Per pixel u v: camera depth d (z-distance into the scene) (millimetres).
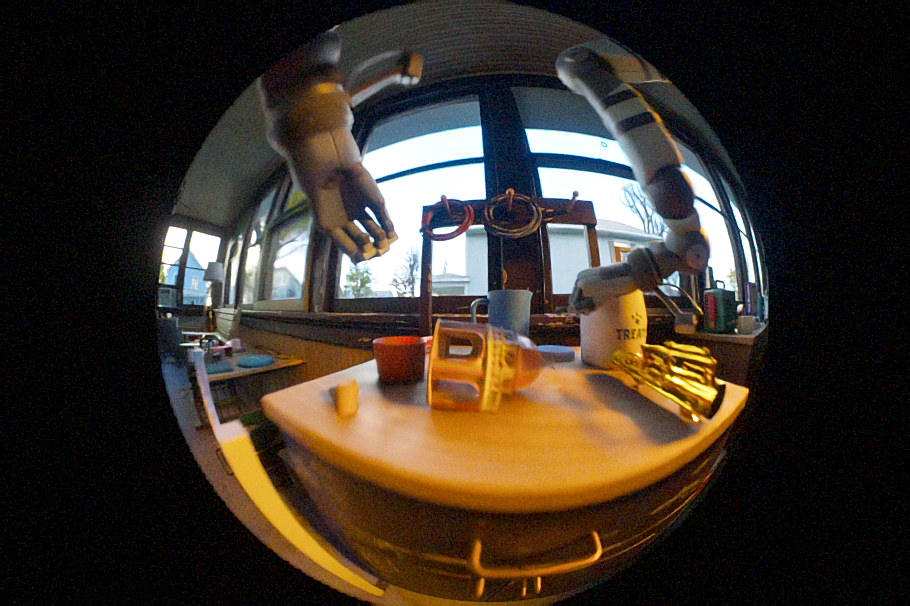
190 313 917
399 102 770
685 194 76
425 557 89
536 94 608
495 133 634
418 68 68
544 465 87
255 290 950
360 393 190
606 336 256
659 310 458
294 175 73
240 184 985
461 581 73
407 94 762
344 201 121
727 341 189
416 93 746
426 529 89
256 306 935
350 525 111
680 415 81
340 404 140
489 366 155
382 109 801
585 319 303
